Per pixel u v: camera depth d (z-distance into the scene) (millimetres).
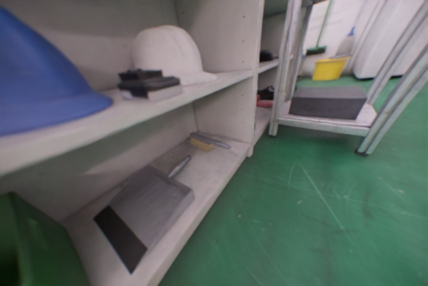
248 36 486
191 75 380
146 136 599
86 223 423
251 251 388
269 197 524
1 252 350
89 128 161
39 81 186
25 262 206
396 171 580
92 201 489
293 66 928
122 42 461
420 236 404
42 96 187
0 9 187
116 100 282
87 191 471
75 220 437
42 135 146
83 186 459
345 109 667
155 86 225
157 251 337
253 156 746
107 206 456
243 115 645
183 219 396
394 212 452
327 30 2199
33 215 320
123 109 212
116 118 181
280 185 566
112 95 345
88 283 300
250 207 498
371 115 688
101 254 349
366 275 343
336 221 436
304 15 803
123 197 484
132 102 250
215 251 396
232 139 754
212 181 508
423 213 450
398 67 1639
